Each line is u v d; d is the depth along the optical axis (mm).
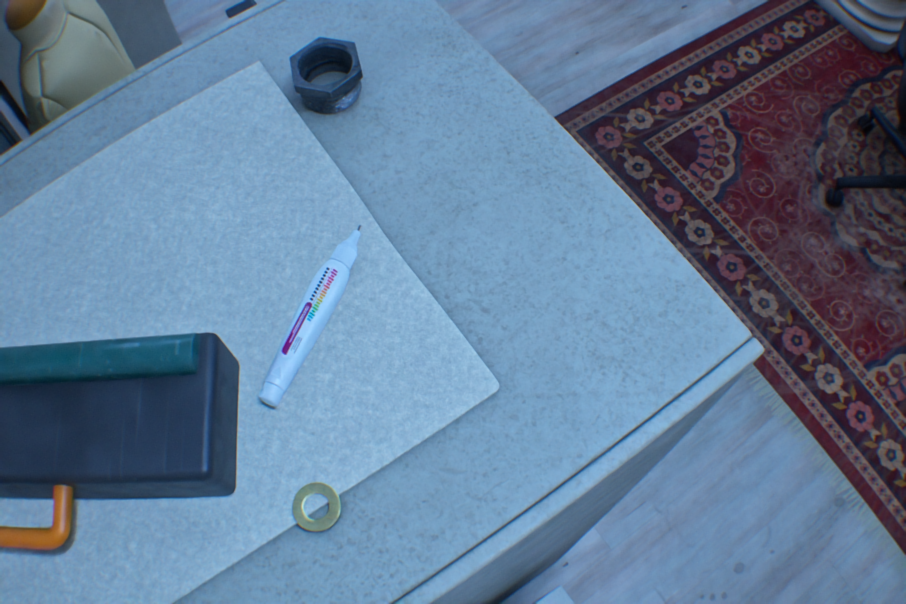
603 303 459
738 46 2316
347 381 436
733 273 1944
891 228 2003
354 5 580
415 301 458
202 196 496
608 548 1647
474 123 522
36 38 1116
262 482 410
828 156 2116
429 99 533
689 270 468
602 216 487
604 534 1661
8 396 381
